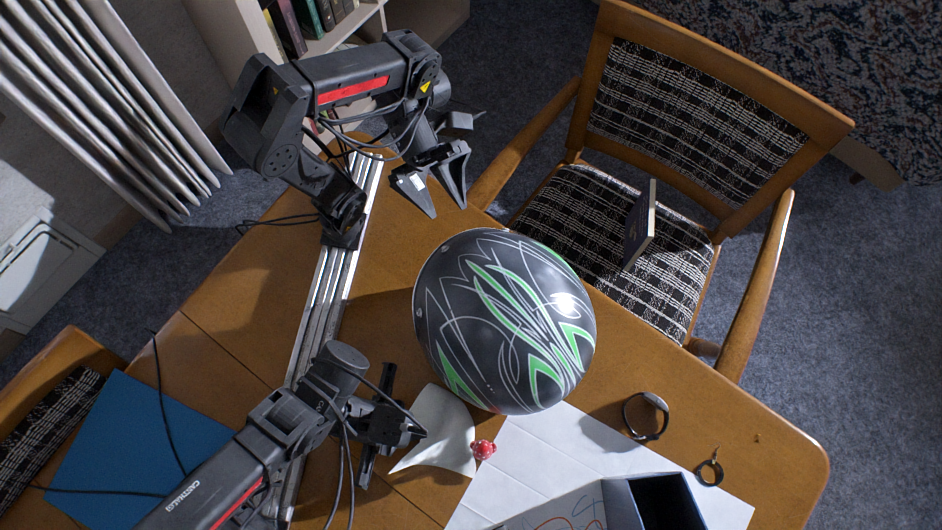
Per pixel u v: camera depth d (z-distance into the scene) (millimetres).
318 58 725
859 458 1689
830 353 1794
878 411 1735
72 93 1291
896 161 1695
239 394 1006
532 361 797
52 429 968
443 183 867
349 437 788
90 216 1738
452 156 849
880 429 1717
